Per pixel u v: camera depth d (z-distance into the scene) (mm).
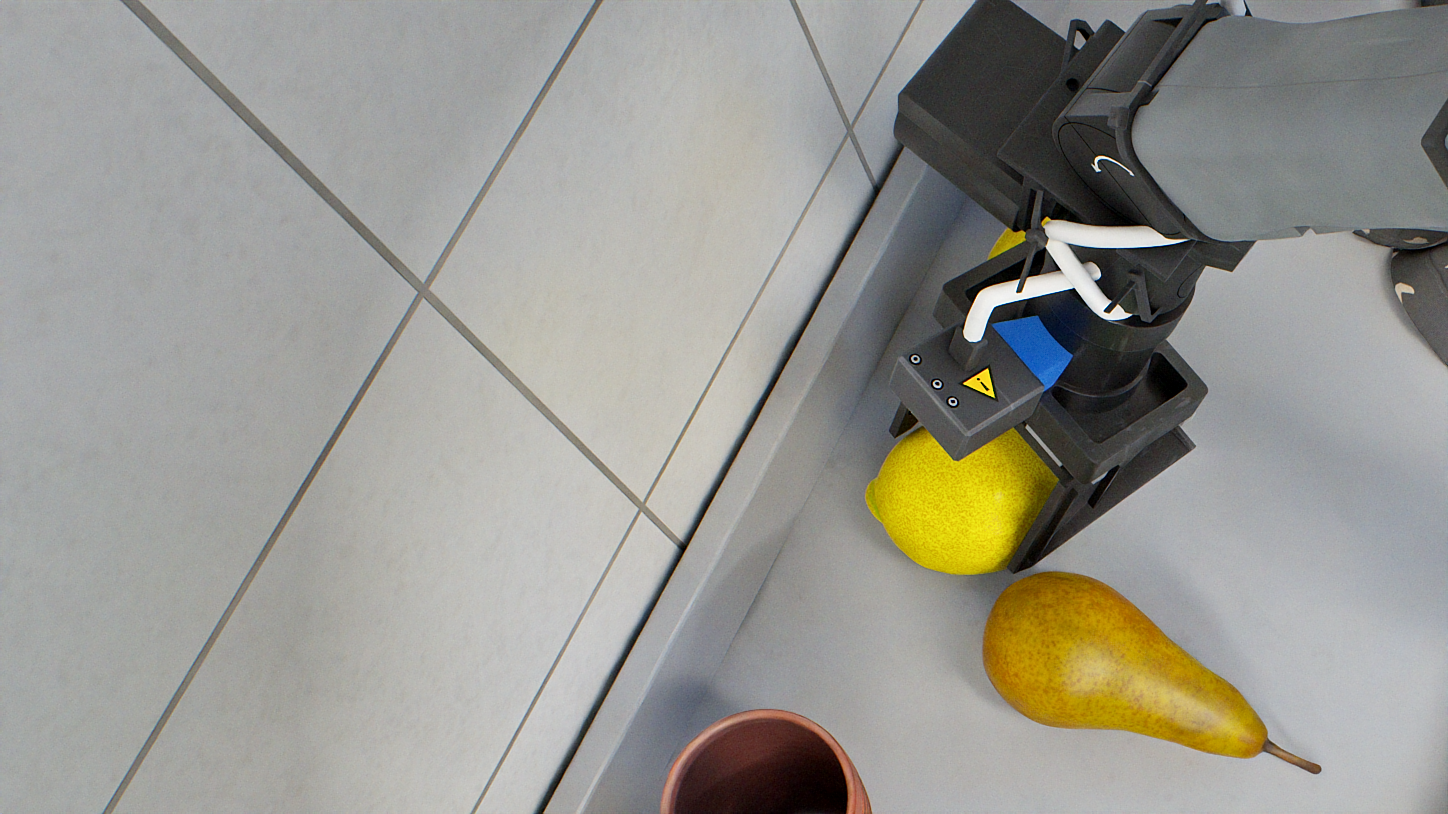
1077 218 691
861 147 846
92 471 486
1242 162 544
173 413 506
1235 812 844
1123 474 818
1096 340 720
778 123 763
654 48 657
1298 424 896
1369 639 866
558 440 697
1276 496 886
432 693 683
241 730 586
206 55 469
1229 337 908
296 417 554
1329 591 873
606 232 674
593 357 698
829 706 859
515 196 614
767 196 779
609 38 629
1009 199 681
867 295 860
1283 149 522
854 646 867
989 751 853
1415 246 898
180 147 472
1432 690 859
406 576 639
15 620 481
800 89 770
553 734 784
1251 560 877
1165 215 626
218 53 472
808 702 860
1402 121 475
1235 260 680
